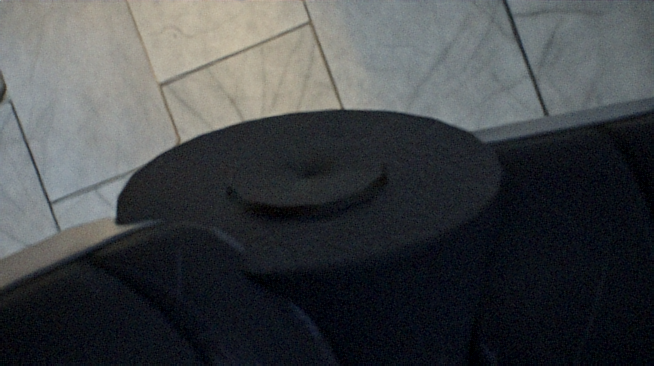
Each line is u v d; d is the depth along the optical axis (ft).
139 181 0.348
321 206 0.328
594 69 4.643
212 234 0.320
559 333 0.328
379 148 0.351
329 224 0.324
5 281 0.314
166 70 5.420
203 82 5.355
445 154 0.346
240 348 0.302
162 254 0.313
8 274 0.319
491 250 0.330
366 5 4.975
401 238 0.317
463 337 0.327
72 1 5.559
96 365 0.291
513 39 4.751
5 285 0.311
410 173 0.340
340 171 0.340
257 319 0.306
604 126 0.355
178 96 5.420
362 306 0.314
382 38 4.972
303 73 5.149
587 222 0.333
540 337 0.327
